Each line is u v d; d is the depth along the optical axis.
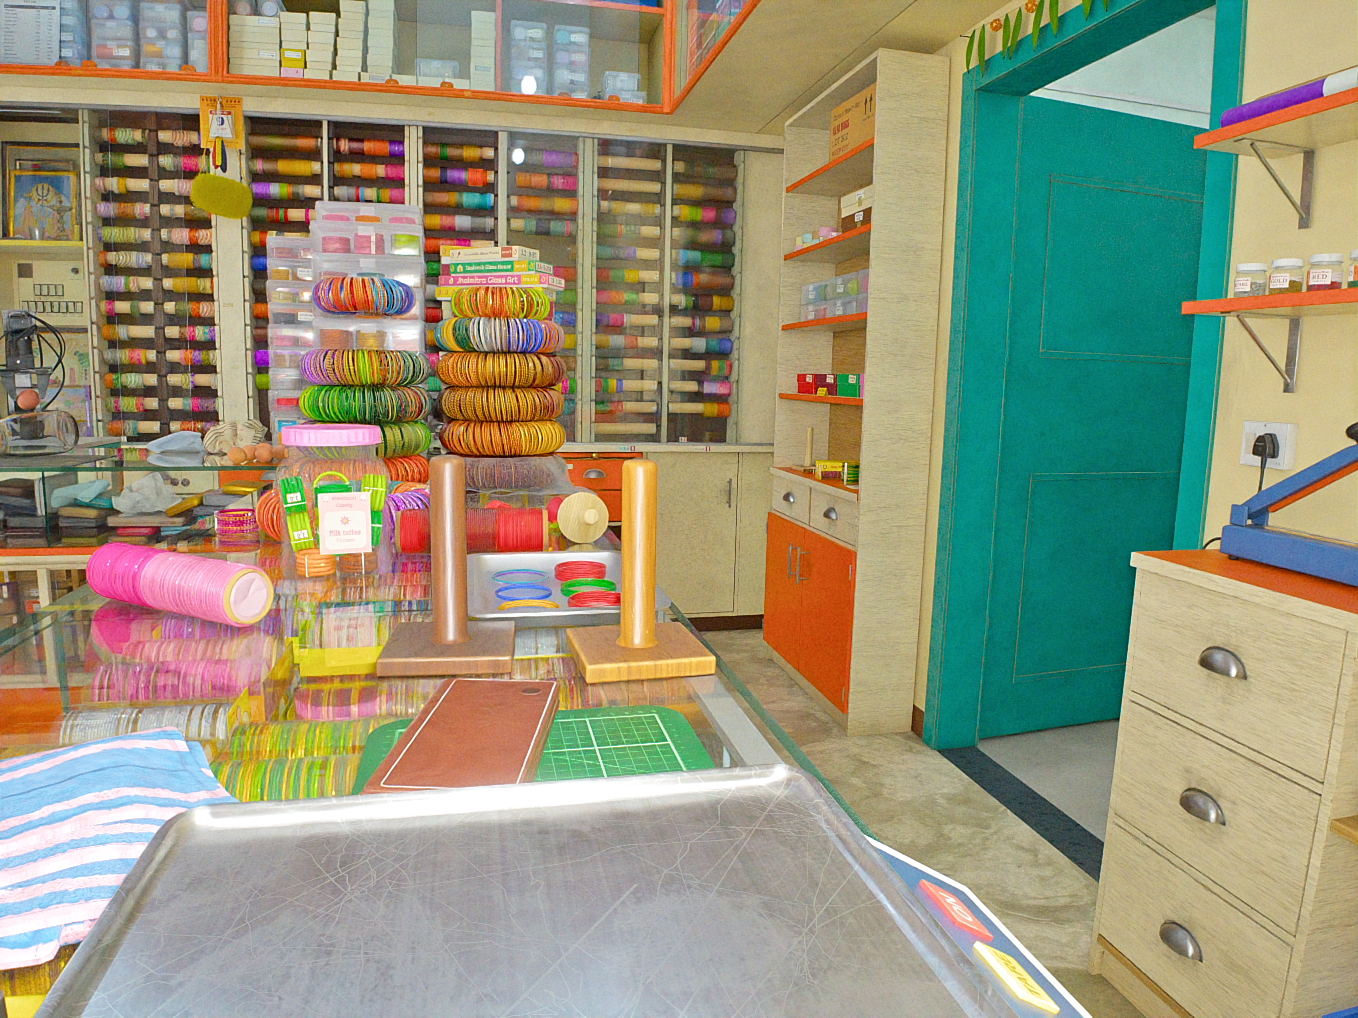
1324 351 1.494
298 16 3.250
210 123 3.303
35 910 0.342
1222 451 1.723
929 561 2.900
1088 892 2.048
